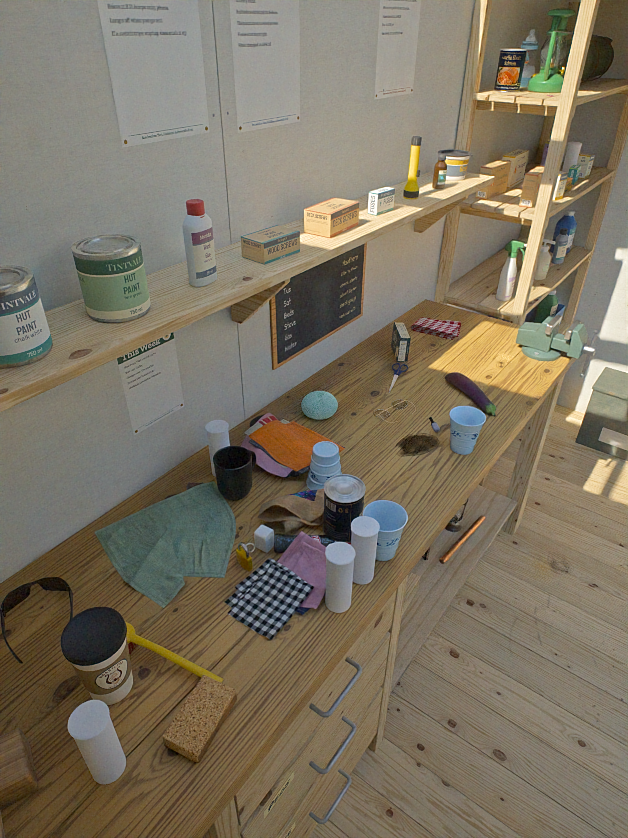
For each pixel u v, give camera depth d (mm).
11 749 799
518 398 1658
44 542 1162
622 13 2312
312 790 1300
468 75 1856
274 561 1144
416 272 2102
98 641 846
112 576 1121
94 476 1207
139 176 1040
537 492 2658
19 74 825
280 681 946
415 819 1568
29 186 891
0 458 1016
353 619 1044
